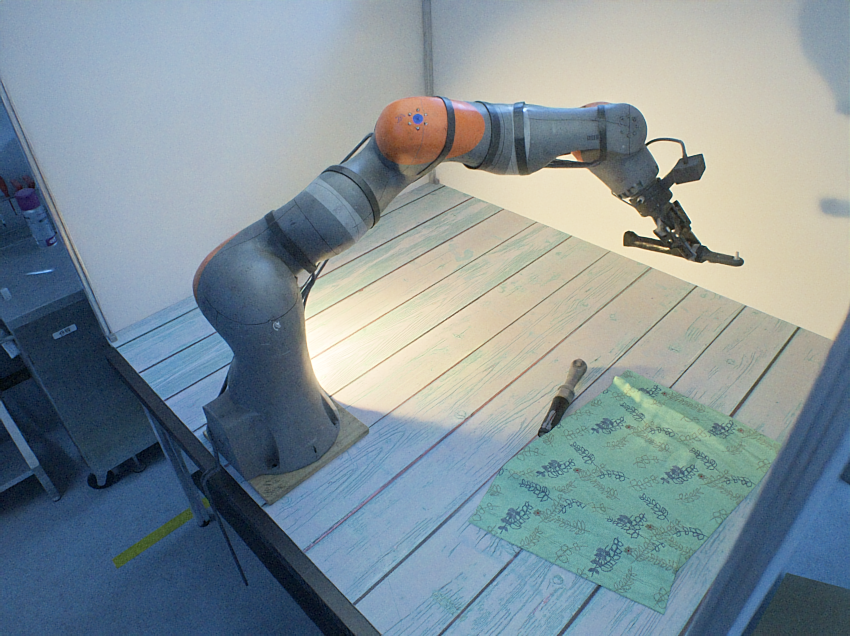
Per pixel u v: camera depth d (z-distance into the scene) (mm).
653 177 1184
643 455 1243
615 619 981
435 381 1446
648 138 1616
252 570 2004
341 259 1897
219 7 1485
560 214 1952
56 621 1880
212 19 1485
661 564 1037
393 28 1893
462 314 1649
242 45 1568
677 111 1525
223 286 1013
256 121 1690
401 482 1218
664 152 1601
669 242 1211
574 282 1748
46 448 2460
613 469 1219
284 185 1847
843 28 1196
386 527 1137
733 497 1153
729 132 1456
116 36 1347
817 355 1461
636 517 1129
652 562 1042
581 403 1370
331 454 1260
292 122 1775
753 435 1271
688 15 1400
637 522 1120
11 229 2164
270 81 1669
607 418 1328
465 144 1084
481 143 1099
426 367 1487
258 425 1176
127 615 1891
